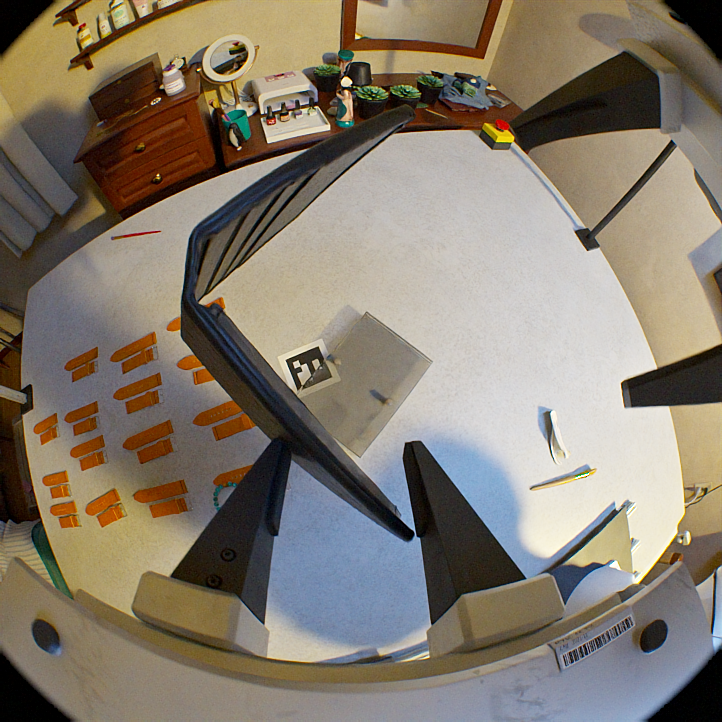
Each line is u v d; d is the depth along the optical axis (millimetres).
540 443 460
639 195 701
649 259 782
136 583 340
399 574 391
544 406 480
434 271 541
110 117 527
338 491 84
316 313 505
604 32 320
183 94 532
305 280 521
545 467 448
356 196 585
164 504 393
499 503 429
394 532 72
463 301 527
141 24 336
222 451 432
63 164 656
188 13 403
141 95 538
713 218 400
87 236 1086
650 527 403
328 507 419
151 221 552
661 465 449
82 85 410
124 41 362
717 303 499
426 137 670
